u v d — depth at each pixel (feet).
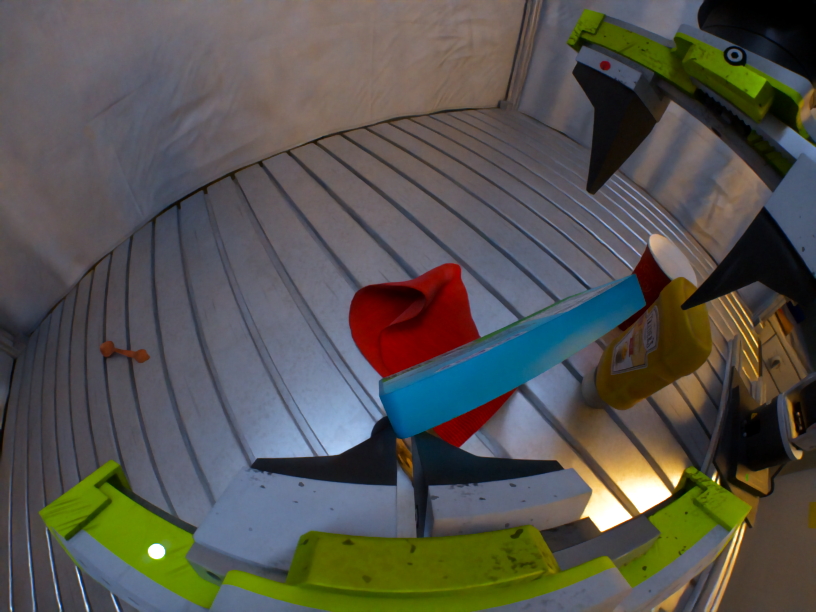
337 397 0.769
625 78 0.234
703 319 0.429
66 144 0.405
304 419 0.726
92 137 0.521
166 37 0.492
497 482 0.189
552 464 0.216
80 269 0.852
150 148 0.896
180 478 0.545
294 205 1.246
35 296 0.564
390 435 0.338
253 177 1.360
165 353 0.761
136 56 0.445
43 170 0.357
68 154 0.444
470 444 0.723
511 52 1.877
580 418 0.772
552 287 1.060
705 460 0.614
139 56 0.458
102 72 0.353
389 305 0.944
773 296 0.915
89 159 0.576
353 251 1.076
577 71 0.305
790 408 0.322
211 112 1.042
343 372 0.852
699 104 0.170
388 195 1.297
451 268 0.973
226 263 1.053
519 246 1.172
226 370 0.768
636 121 0.285
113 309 0.813
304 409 0.738
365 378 0.808
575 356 0.896
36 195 0.377
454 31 1.481
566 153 1.894
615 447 0.712
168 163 1.053
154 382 0.694
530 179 1.528
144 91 0.629
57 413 0.447
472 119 2.036
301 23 0.927
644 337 0.571
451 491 0.181
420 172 1.436
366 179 1.375
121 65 0.413
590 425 0.758
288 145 1.531
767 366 1.232
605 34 0.239
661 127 1.368
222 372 0.763
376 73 1.499
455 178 1.431
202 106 0.975
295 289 1.007
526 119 2.269
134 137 0.763
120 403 0.610
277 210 1.195
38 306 0.602
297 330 0.873
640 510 0.569
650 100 0.250
